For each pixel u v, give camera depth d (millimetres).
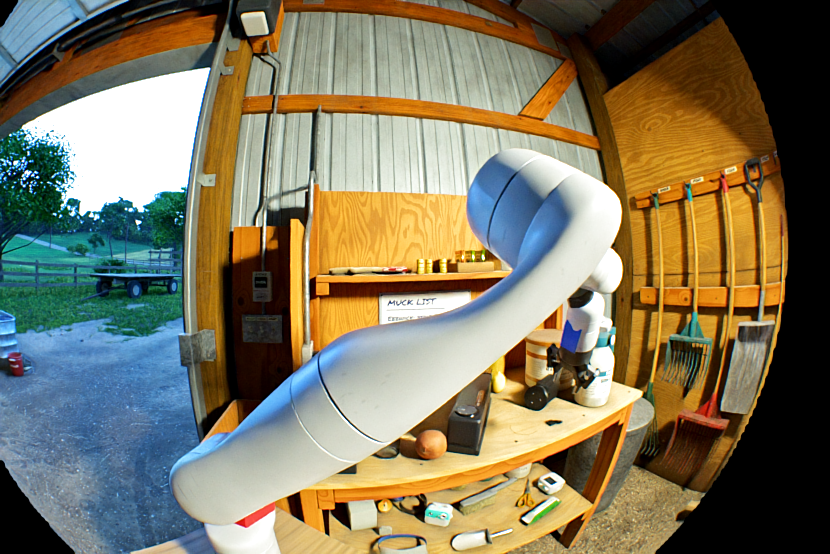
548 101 1425
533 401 693
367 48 1348
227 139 1056
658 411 849
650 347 1037
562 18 1437
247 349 1073
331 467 165
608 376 601
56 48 821
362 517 707
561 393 753
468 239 1106
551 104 1426
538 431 571
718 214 628
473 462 501
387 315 1034
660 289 976
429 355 153
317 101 1243
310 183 934
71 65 945
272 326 1045
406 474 487
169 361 3135
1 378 925
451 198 1113
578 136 1432
